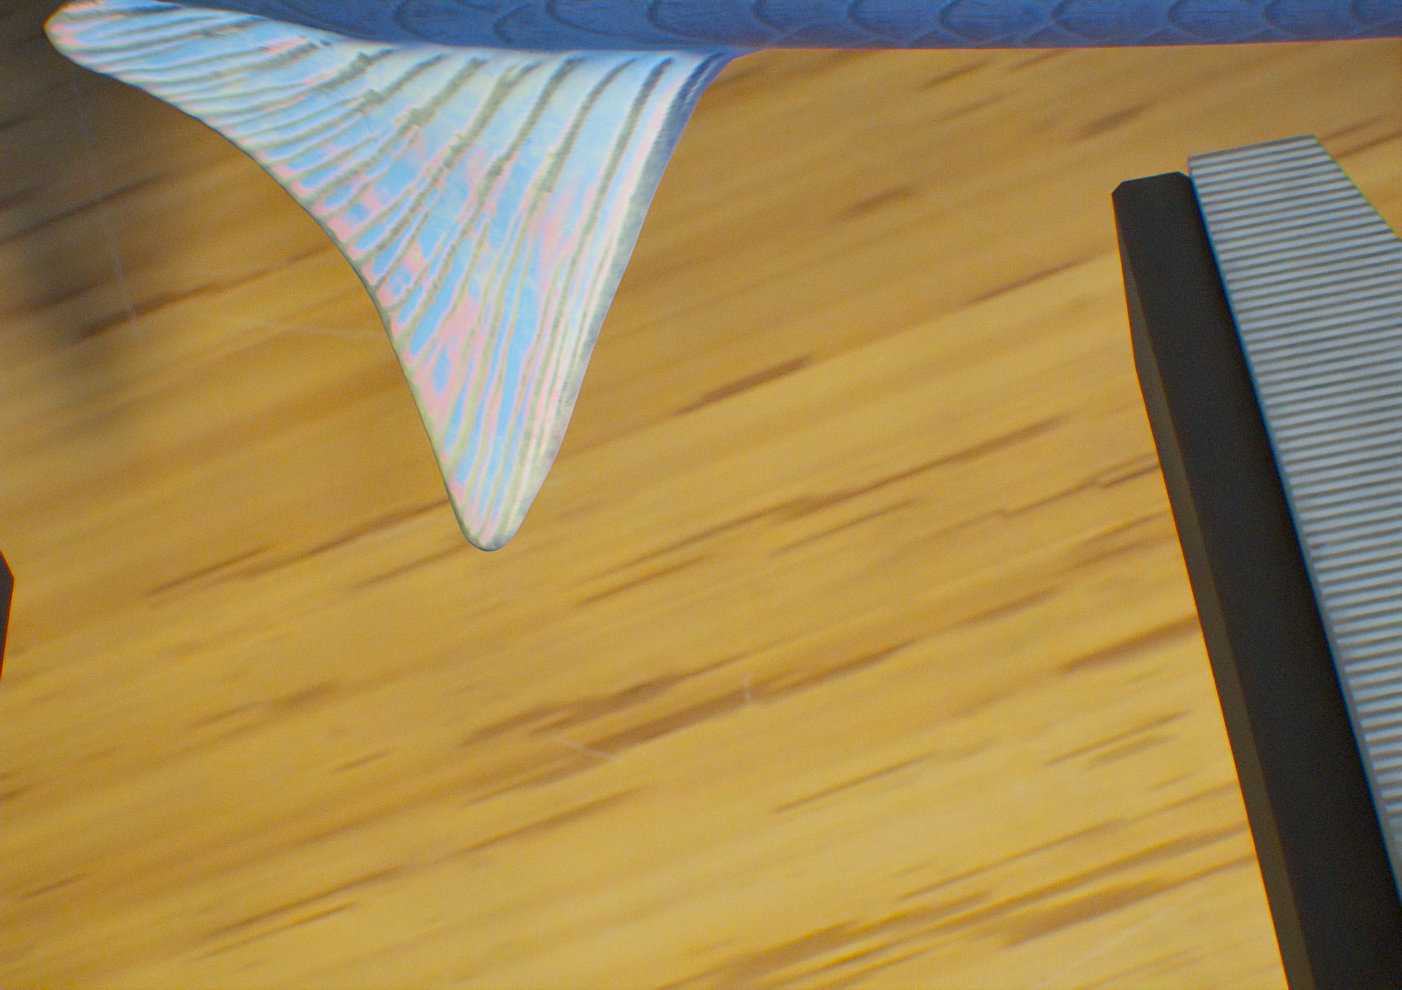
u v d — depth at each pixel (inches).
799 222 6.24
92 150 6.08
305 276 6.23
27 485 6.40
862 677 6.70
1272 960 7.10
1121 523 6.57
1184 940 7.06
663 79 5.37
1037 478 6.52
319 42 5.39
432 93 5.41
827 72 6.10
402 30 5.32
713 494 6.49
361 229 5.58
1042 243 6.28
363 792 6.77
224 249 6.19
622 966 7.00
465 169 5.49
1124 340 6.39
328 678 6.64
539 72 5.38
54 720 6.65
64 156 6.09
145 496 6.42
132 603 6.53
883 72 6.10
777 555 6.56
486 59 5.37
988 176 6.21
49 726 6.65
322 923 6.91
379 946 6.95
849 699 6.73
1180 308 2.82
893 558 6.58
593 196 5.49
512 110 5.42
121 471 6.40
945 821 6.88
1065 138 6.18
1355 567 2.50
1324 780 2.38
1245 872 6.99
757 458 6.46
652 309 6.30
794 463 6.47
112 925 6.89
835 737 6.77
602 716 6.71
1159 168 6.22
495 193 5.51
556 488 6.47
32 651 6.57
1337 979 2.24
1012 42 5.25
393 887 6.88
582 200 5.50
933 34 5.22
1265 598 2.54
